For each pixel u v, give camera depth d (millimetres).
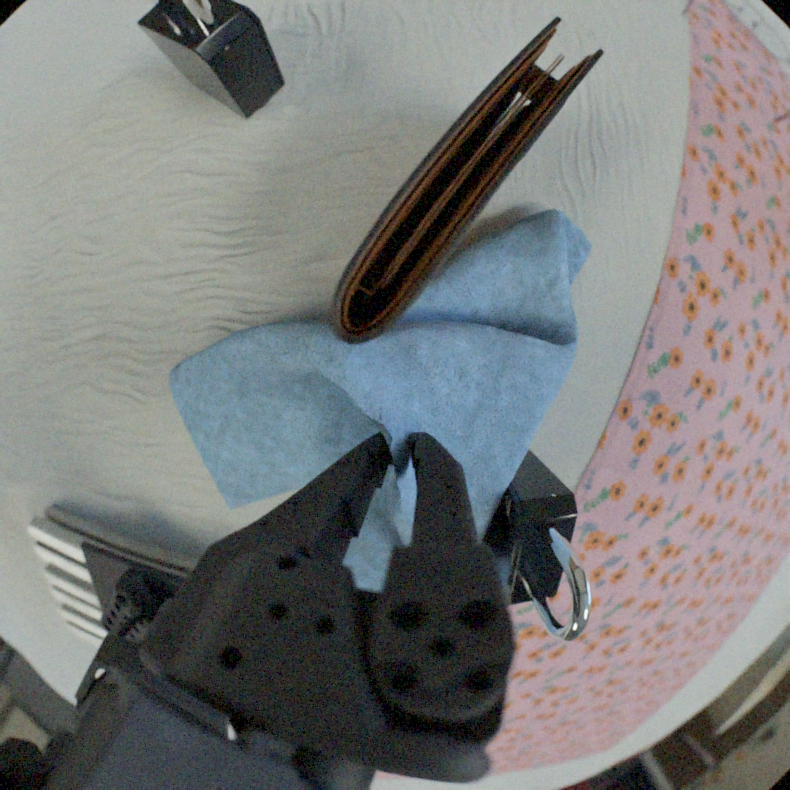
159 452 177
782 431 211
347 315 88
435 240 87
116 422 171
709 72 127
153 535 191
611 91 139
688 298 173
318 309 165
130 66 115
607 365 181
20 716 1463
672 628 262
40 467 174
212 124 135
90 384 164
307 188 150
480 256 146
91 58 106
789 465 224
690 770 1406
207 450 176
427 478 96
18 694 1542
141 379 166
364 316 140
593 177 154
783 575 291
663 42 123
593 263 167
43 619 215
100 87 115
